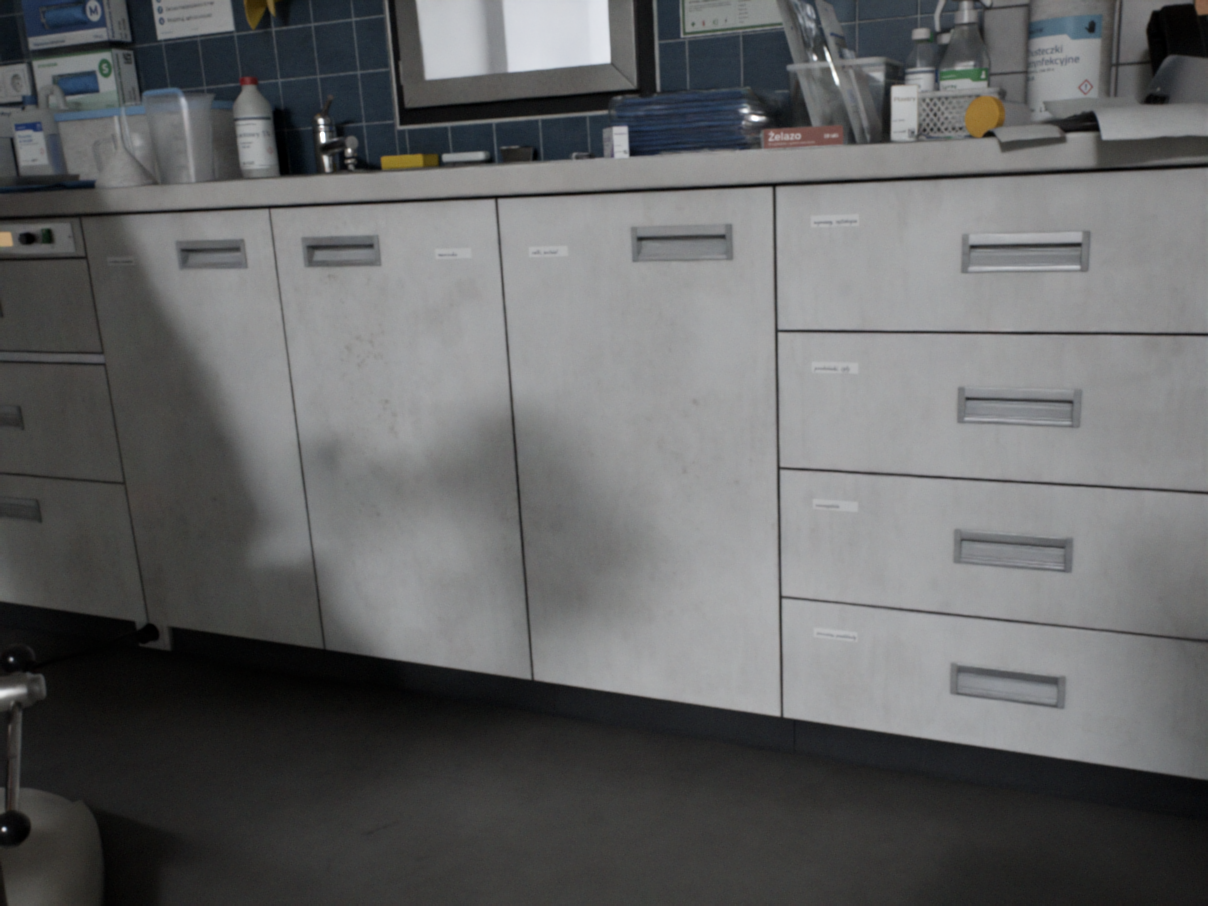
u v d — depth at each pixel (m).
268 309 1.776
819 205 1.393
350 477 1.796
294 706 1.924
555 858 1.461
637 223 1.494
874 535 1.473
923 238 1.354
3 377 2.058
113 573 2.074
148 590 2.048
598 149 2.092
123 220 1.848
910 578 1.468
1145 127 1.164
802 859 1.431
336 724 1.852
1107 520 1.352
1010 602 1.424
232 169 2.220
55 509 2.093
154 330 1.882
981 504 1.407
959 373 1.377
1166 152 1.212
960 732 1.495
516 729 1.803
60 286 1.943
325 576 1.870
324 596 1.882
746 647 1.590
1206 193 1.224
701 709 1.727
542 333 1.592
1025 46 1.767
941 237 1.345
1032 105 1.639
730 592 1.578
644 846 1.476
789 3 1.712
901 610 1.486
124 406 1.955
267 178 1.792
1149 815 1.483
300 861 1.484
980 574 1.430
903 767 1.616
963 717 1.488
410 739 1.790
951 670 1.475
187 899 1.418
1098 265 1.285
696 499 1.562
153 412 1.931
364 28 2.222
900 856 1.426
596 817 1.548
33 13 2.447
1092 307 1.299
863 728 1.550
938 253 1.351
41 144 2.347
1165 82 1.478
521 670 1.758
